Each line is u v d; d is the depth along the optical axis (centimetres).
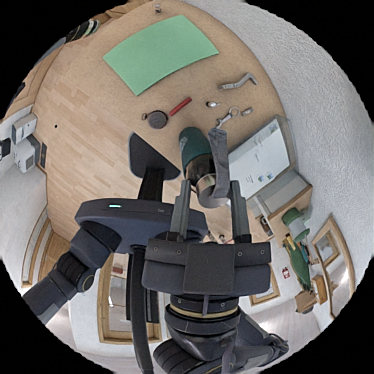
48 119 60.8
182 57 16.3
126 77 17.9
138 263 36.3
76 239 24.6
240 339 10.1
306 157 29.7
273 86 20.6
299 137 27.4
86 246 24.8
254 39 8.7
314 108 12.8
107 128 94.2
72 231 211.7
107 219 29.5
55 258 174.8
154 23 7.4
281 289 204.8
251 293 6.4
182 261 8.9
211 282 6.0
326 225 26.4
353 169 7.7
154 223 31.9
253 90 22.5
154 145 31.9
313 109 13.4
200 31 10.4
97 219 29.3
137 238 37.1
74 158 105.2
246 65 17.5
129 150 89.5
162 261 9.0
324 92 6.3
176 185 149.7
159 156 96.5
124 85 19.8
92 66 12.8
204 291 5.7
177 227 12.0
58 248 203.1
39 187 92.3
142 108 24.8
